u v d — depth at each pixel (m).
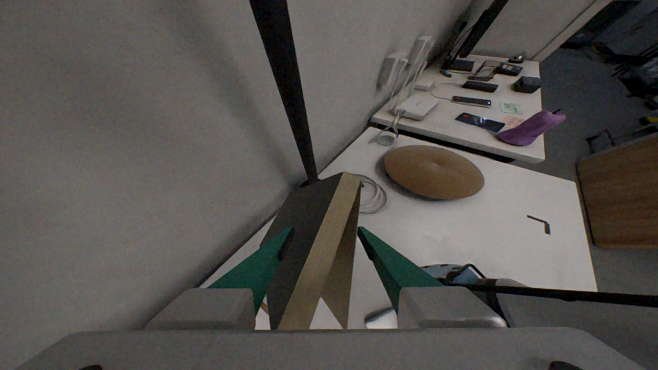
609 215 0.959
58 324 0.178
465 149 0.583
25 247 0.124
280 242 0.078
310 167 0.325
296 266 0.078
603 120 1.724
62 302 0.168
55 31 0.087
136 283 0.229
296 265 0.079
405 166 0.423
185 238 0.252
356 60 0.337
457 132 0.546
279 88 0.164
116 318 0.238
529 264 0.316
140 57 0.114
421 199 0.415
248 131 0.226
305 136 0.234
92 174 0.130
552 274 0.305
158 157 0.159
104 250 0.170
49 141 0.105
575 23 0.816
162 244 0.224
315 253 0.076
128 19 0.102
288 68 0.143
